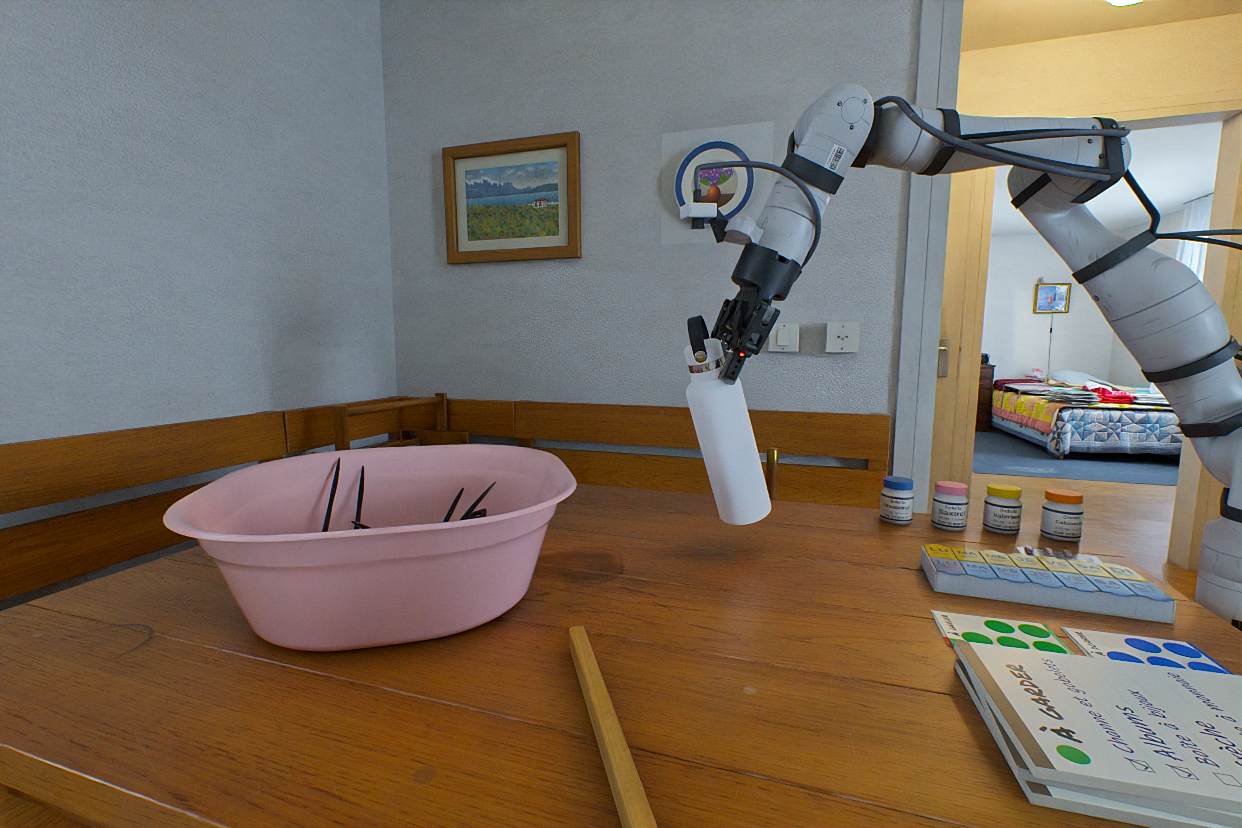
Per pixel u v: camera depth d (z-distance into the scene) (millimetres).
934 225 1291
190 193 1190
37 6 943
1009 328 6904
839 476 1383
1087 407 4956
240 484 609
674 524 848
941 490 826
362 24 1628
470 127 1642
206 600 589
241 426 1269
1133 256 667
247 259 1319
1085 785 323
